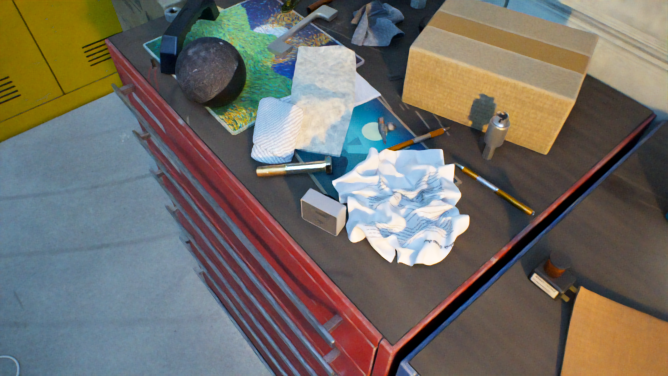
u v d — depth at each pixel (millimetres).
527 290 540
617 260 565
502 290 540
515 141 673
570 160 661
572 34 672
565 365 485
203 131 686
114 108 2076
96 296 1540
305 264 574
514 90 618
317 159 652
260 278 828
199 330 1475
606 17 716
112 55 835
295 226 589
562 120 613
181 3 981
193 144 705
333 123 682
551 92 597
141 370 1399
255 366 1411
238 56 681
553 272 515
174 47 734
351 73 754
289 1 866
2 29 1700
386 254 557
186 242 1190
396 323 514
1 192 1790
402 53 804
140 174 1852
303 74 743
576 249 574
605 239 583
